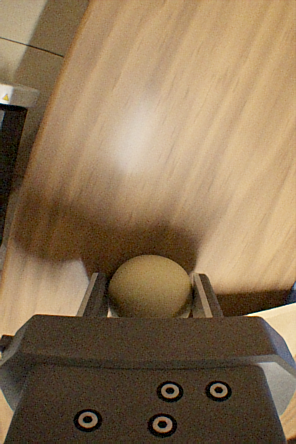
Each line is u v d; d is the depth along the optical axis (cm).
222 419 7.5
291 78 15.7
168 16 13.2
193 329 10.9
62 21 79.0
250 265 20.6
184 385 8.8
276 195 18.7
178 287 15.9
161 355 9.7
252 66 15.1
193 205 17.8
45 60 83.0
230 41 14.3
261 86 15.6
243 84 15.4
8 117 70.0
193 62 14.5
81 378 9.0
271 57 15.0
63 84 13.7
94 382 8.9
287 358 10.1
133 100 14.7
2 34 76.4
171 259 19.0
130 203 17.0
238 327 10.9
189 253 19.1
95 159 15.6
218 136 16.4
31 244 16.7
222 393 8.4
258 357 9.5
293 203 19.2
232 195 18.0
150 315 15.2
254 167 17.6
